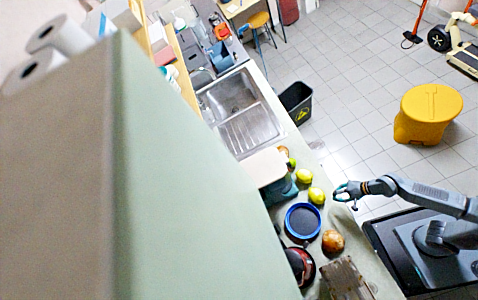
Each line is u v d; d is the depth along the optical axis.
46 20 0.683
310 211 1.180
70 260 0.144
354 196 0.978
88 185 0.171
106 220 0.149
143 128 0.212
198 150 0.340
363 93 2.369
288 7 3.073
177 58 1.232
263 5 3.140
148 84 0.277
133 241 0.136
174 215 0.190
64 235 0.156
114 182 0.165
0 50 0.495
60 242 0.154
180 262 0.166
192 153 0.308
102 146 0.187
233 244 0.287
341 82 2.529
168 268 0.151
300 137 1.400
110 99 0.221
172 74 1.134
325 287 1.015
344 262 0.811
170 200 0.195
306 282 0.997
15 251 0.166
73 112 0.230
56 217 0.167
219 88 1.929
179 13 2.309
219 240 0.252
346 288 0.793
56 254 0.151
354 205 0.959
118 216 0.149
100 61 0.262
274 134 1.483
